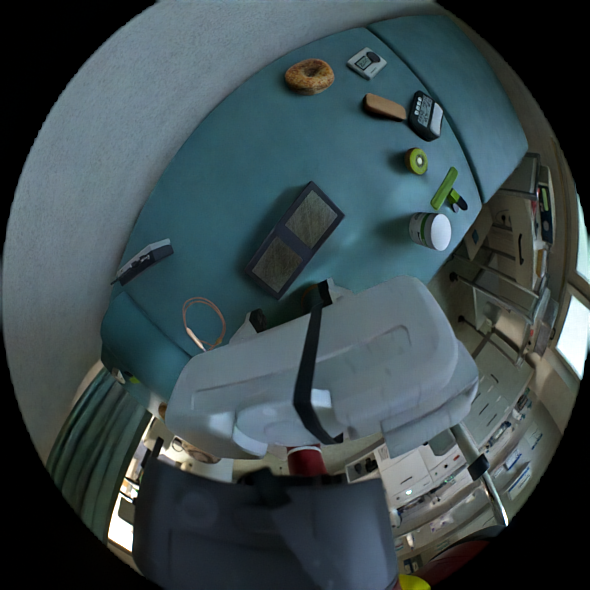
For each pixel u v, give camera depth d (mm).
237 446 81
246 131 263
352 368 83
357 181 309
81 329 278
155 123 182
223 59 159
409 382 62
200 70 151
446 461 931
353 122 266
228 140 266
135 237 303
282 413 72
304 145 282
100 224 214
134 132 154
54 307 133
